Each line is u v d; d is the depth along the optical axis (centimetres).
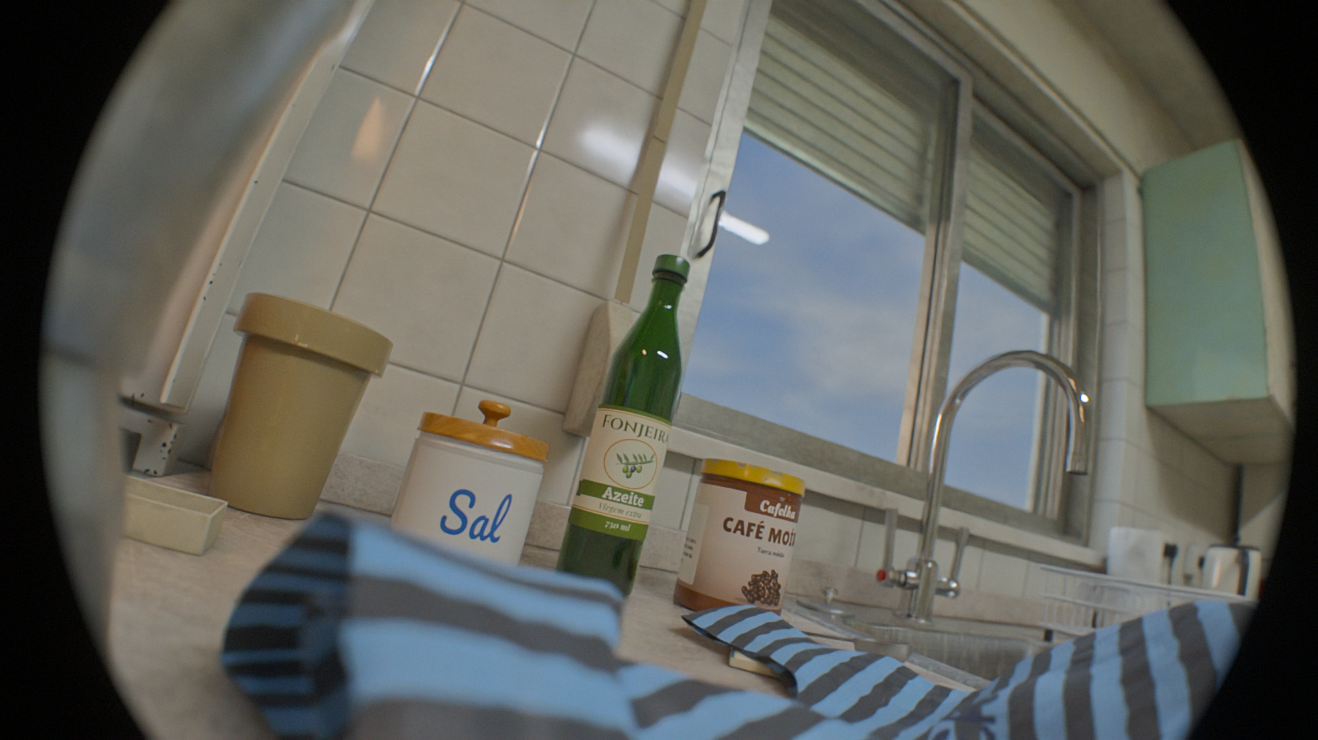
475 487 35.4
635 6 72.6
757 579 43.3
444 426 36.0
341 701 10.8
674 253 71.5
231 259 42.3
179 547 22.5
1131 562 98.0
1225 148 113.9
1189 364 115.8
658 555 64.3
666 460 68.3
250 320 35.8
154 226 8.8
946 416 72.5
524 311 62.5
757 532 43.9
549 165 65.4
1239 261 108.2
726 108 85.7
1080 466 54.2
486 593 10.4
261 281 51.4
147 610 15.5
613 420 43.6
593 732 9.6
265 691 13.4
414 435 56.5
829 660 28.4
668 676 16.4
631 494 42.5
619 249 68.3
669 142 72.8
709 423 79.2
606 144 68.8
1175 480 130.6
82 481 8.0
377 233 56.6
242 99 9.8
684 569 46.0
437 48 60.7
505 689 8.7
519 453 37.1
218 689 12.9
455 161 60.7
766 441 83.0
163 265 9.5
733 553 43.6
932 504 70.3
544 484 61.7
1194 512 136.1
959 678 37.3
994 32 110.6
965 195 109.9
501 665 9.0
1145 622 18.2
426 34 60.3
